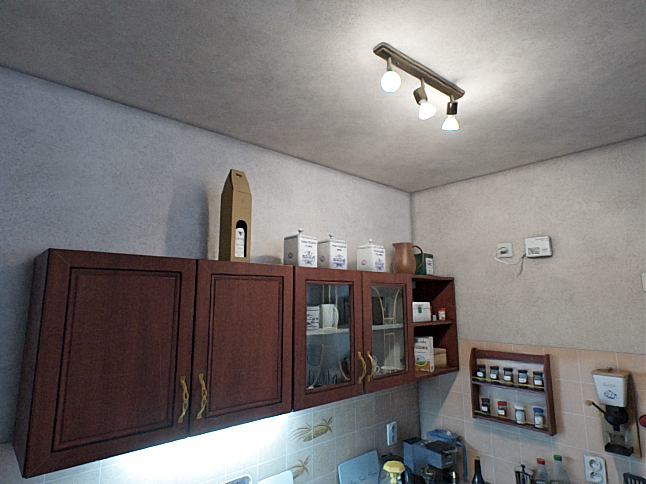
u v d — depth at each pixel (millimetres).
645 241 1721
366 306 1779
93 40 1103
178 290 1205
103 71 1252
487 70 1254
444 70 1253
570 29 1064
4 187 1193
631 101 1453
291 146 1868
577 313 1884
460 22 1036
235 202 1489
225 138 1746
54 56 1175
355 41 1111
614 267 1794
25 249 1209
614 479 1707
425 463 2082
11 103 1230
